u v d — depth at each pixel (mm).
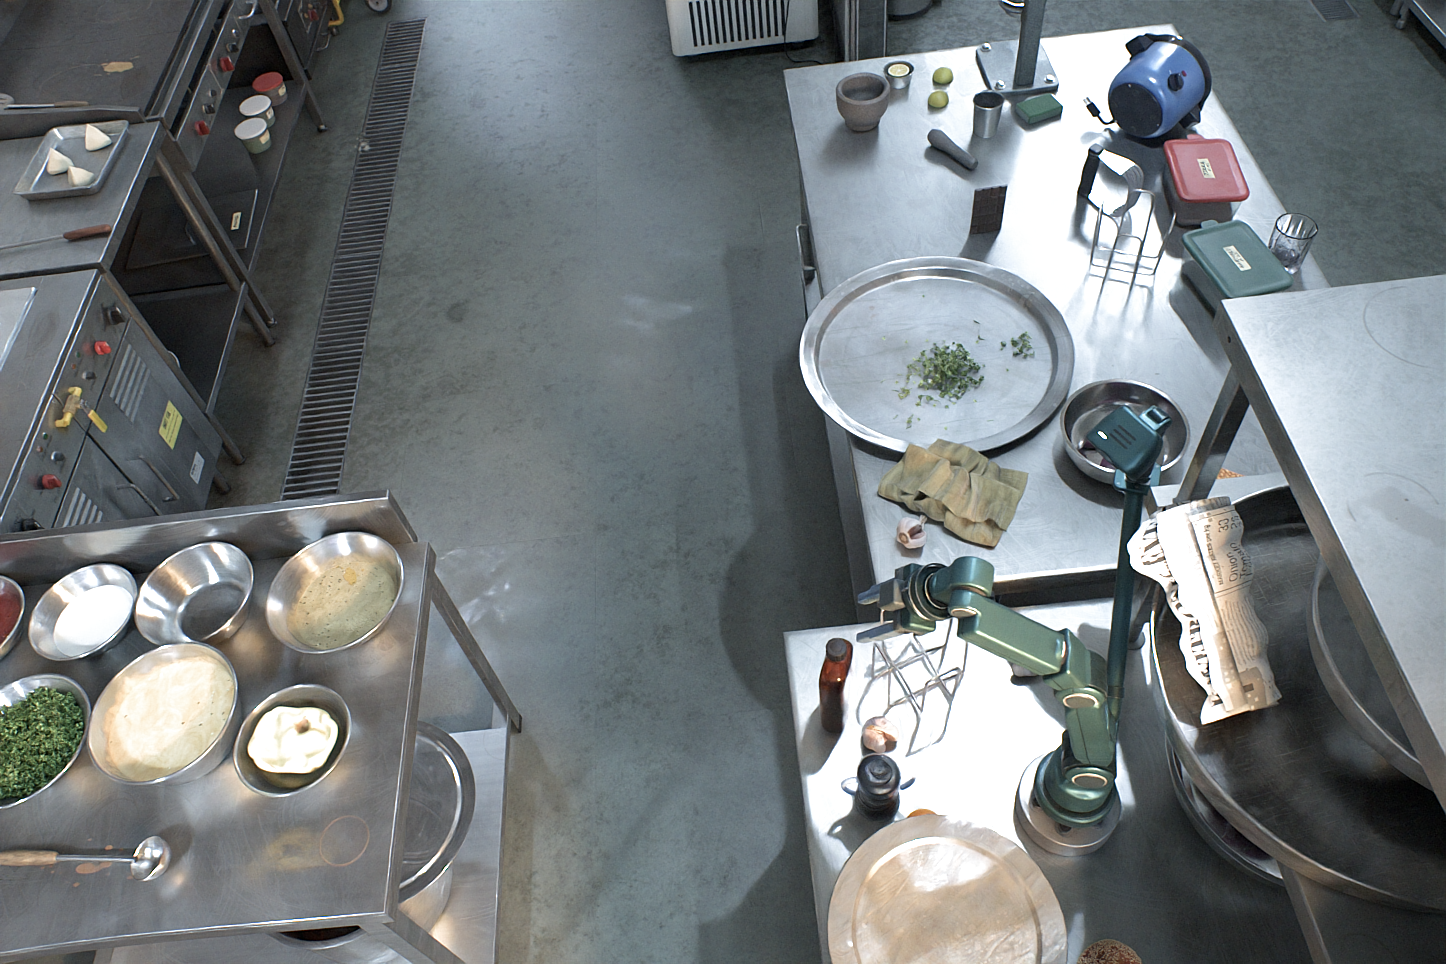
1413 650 938
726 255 3708
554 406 3360
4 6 3373
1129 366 2071
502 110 4352
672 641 2820
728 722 2670
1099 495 1901
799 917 2379
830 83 2720
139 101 3060
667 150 4093
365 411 3421
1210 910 1511
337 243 3943
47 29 3360
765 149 4041
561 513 3106
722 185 3937
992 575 1212
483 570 3012
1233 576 1269
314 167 4239
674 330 3513
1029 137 2517
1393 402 1101
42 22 3389
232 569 2003
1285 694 1297
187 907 1657
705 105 4244
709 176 3976
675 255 3733
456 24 4790
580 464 3210
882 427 2036
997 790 1643
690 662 2779
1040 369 2086
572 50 4571
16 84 3177
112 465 2594
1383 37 4112
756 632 2813
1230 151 2292
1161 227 2294
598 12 4736
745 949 2349
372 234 3980
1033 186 2412
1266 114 3897
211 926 1636
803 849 2467
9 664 1957
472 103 4402
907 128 2581
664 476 3153
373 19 4889
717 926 2383
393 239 3924
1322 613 1278
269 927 1650
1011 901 1401
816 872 1595
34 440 2315
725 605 2871
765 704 2689
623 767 2625
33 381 2394
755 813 2527
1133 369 2066
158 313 3406
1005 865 1424
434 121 4350
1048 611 1817
